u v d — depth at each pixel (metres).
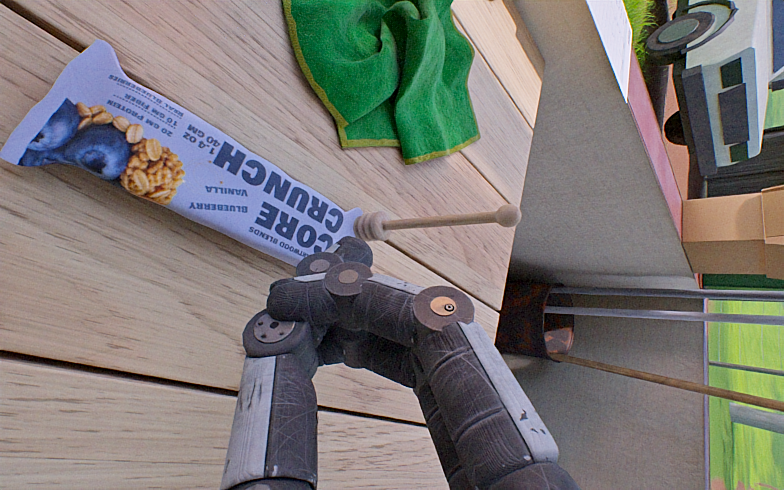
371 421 0.243
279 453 0.101
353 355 0.159
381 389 0.250
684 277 0.964
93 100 0.139
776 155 9.131
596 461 1.069
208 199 0.162
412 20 0.225
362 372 0.239
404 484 0.261
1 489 0.125
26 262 0.132
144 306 0.156
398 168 0.272
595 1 0.413
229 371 0.180
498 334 1.191
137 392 0.153
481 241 0.350
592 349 1.204
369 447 0.240
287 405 0.114
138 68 0.159
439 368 0.110
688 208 0.824
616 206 0.755
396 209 0.269
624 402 1.083
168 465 0.160
